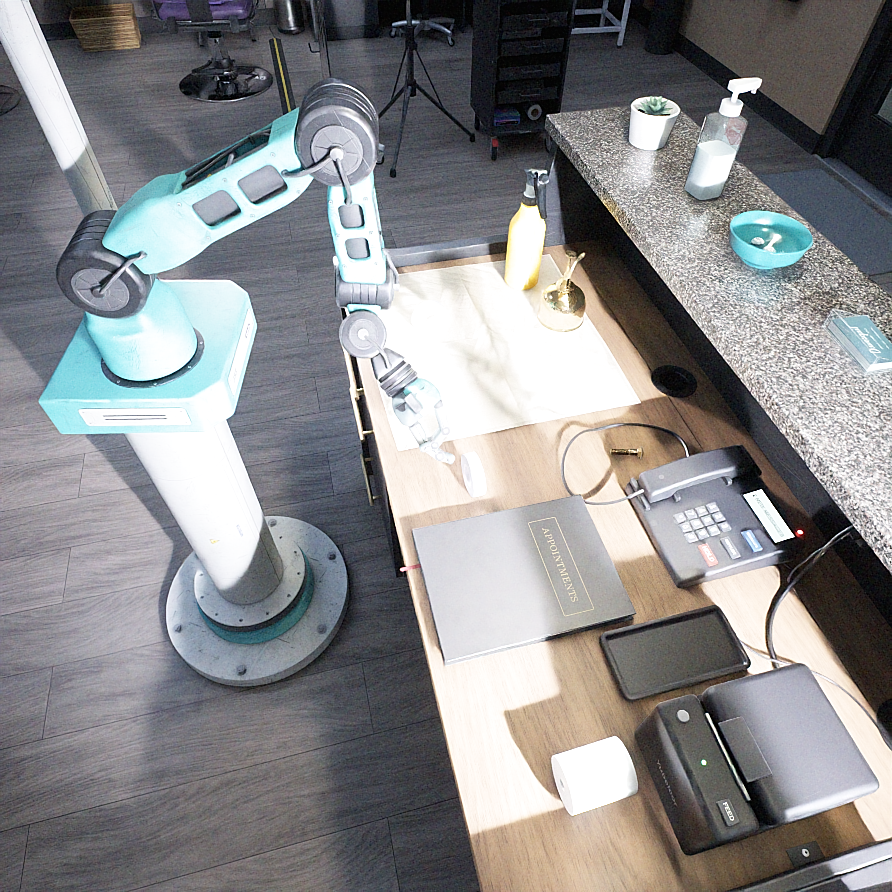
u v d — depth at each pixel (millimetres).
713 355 1189
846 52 3128
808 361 826
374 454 1594
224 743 1489
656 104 1162
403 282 1400
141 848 1352
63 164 935
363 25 4402
